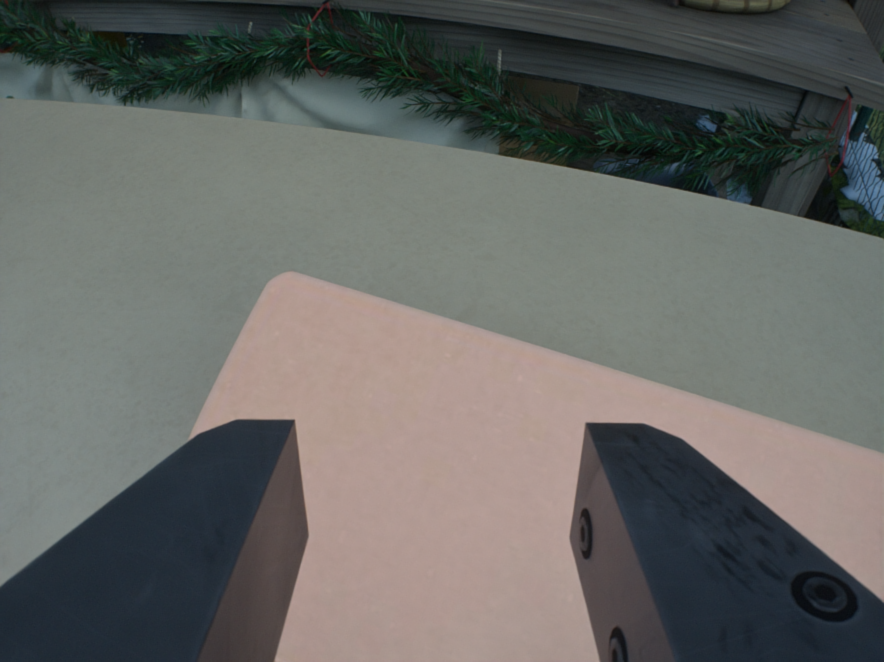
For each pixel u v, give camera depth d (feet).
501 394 0.757
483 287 1.193
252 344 0.828
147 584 0.209
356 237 1.291
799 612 0.194
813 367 1.059
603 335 1.113
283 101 2.687
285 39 2.272
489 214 1.338
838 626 0.186
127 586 0.207
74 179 1.464
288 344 0.821
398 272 1.221
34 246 1.297
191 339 1.112
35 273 1.237
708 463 0.285
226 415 0.793
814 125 2.001
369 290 1.190
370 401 0.775
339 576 0.701
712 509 0.252
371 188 1.402
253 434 0.308
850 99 1.855
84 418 0.997
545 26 2.168
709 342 1.100
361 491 0.733
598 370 0.754
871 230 4.349
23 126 1.670
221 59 2.548
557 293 1.182
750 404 1.009
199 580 0.212
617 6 2.152
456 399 0.762
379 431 0.758
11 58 3.013
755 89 2.181
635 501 0.259
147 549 0.226
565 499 0.698
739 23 2.107
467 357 0.783
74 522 0.872
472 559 0.688
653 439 0.306
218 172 1.457
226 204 1.373
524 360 0.772
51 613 0.191
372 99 2.596
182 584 0.210
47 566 0.213
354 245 1.275
